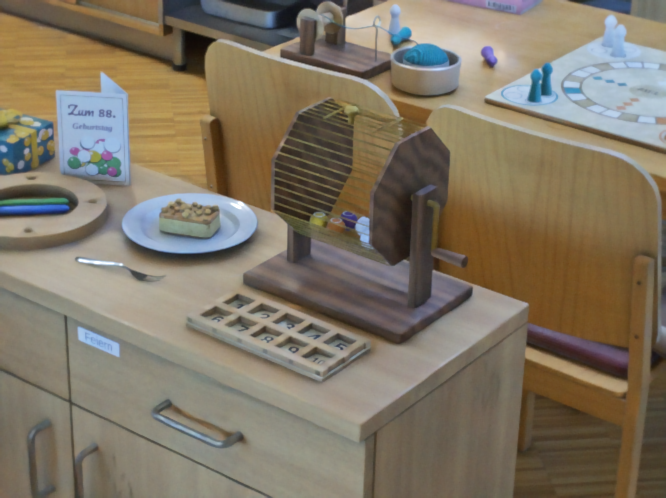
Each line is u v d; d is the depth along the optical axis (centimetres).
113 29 538.9
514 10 344.2
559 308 261.7
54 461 232.4
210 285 219.4
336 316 211.4
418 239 207.2
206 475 212.5
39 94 499.1
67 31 551.5
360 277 219.0
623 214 246.4
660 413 343.3
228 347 204.7
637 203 244.4
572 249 254.1
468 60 318.2
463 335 208.8
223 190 302.1
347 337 204.8
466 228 266.9
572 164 245.7
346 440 194.1
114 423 221.1
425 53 299.8
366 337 207.8
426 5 348.3
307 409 194.2
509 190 255.5
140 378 214.0
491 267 266.7
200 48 539.3
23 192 243.2
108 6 533.7
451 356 203.9
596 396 265.6
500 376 216.0
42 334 223.8
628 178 242.7
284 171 211.0
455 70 299.8
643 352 255.3
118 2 530.2
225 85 287.4
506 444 223.8
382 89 303.1
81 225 230.5
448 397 205.7
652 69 312.5
